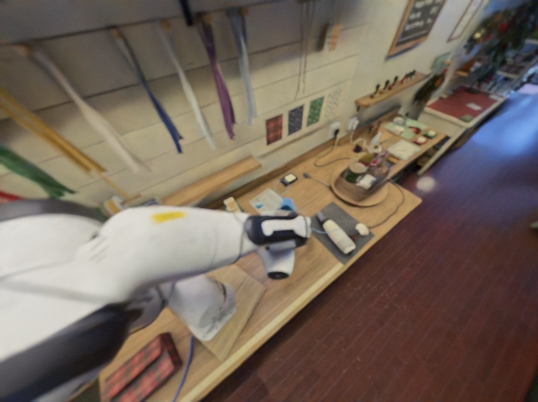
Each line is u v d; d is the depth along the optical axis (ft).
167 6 1.383
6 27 1.070
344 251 2.725
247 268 2.784
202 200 3.144
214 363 2.141
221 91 1.826
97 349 0.501
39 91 1.297
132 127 1.773
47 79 1.282
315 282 2.627
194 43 1.623
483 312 4.760
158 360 2.001
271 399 3.970
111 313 0.528
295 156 3.938
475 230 6.135
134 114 1.713
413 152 4.408
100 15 1.234
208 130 2.045
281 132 3.070
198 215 0.800
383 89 3.888
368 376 4.126
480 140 8.942
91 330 0.496
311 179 3.838
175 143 1.873
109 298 0.557
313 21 2.122
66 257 0.559
